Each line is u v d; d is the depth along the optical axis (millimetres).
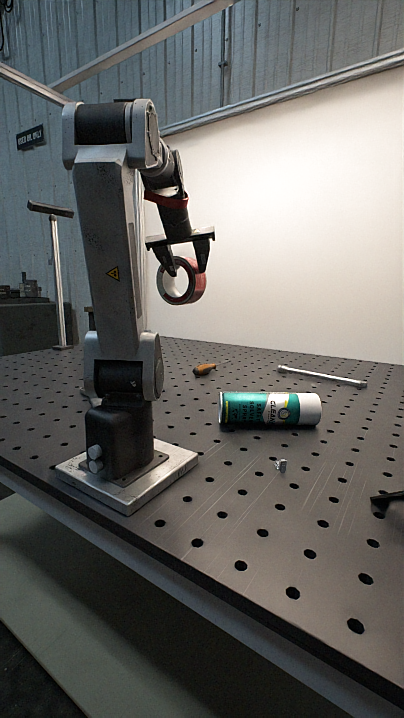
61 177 3087
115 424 398
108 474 412
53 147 3072
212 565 313
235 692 665
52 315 3119
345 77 1054
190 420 647
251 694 662
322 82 1090
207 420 648
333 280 1205
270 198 1280
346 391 838
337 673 257
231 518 376
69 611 825
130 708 638
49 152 3085
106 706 640
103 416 405
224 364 1110
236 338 1471
